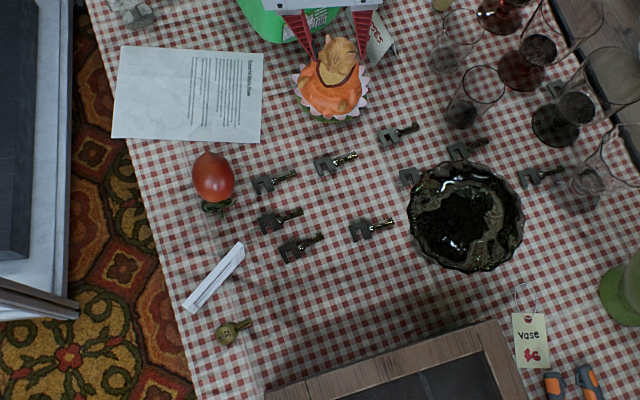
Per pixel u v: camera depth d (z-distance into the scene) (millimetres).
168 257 744
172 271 739
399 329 737
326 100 789
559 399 702
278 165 793
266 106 819
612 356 746
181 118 804
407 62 857
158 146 789
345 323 734
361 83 823
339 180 793
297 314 733
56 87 1442
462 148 811
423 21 881
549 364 737
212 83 823
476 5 896
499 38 881
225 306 730
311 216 774
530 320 752
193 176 726
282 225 768
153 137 792
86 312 1427
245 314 729
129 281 1457
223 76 828
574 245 788
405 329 737
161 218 759
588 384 710
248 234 761
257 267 748
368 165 803
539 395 725
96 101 1599
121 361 1398
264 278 744
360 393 695
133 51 830
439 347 654
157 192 769
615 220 803
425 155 813
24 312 1285
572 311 760
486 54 871
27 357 1387
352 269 756
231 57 839
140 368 1396
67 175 1401
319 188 787
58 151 1404
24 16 1401
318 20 801
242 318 727
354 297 745
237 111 813
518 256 778
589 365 719
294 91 806
